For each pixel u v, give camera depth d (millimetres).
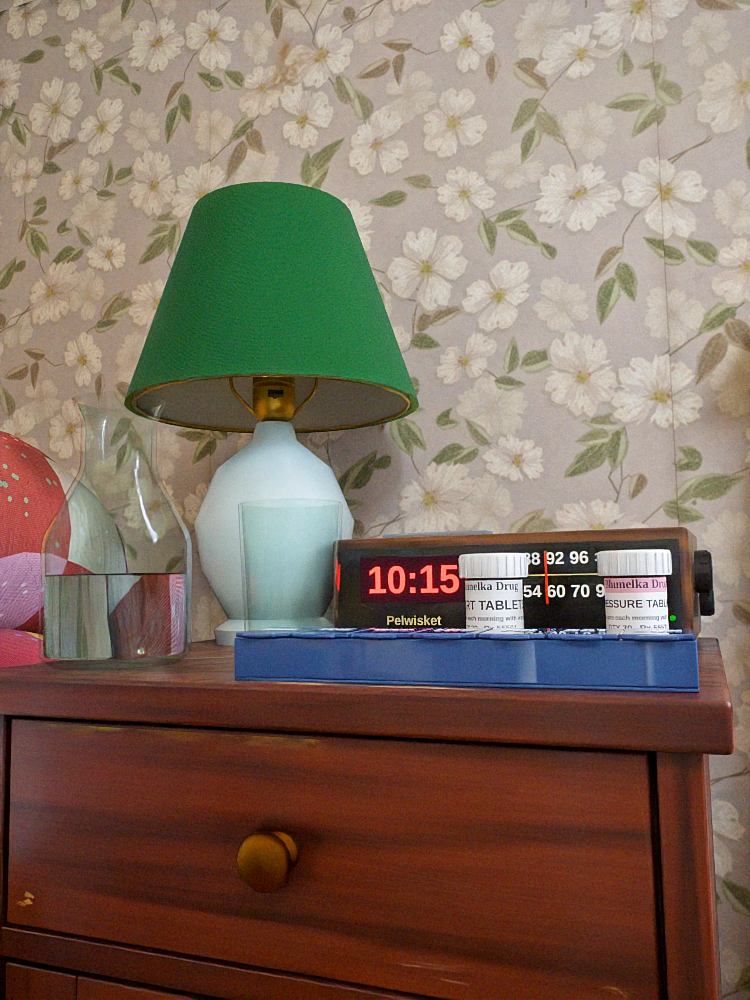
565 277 773
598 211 766
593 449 751
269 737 424
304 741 417
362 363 635
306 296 634
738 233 720
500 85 812
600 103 774
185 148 945
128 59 987
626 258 754
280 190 669
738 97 729
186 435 913
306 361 611
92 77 1005
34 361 1002
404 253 835
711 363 720
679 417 726
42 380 995
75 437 970
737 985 674
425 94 840
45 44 1038
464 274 810
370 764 403
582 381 759
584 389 758
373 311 674
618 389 747
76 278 989
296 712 406
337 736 412
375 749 403
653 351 738
